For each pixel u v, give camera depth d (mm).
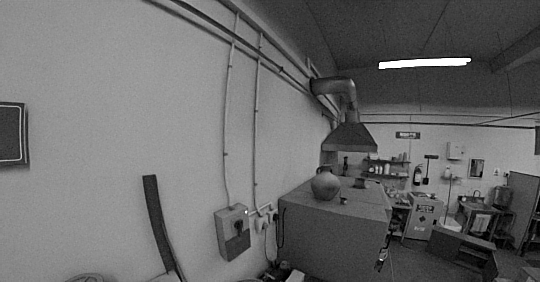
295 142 1133
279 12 831
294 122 1102
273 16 775
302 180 1302
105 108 214
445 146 1848
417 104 2129
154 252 306
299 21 1133
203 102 468
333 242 717
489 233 1132
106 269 181
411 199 2020
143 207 300
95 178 199
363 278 599
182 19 335
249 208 708
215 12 432
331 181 841
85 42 141
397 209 1924
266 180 828
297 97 1132
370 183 1220
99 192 205
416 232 1820
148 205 308
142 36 251
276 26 815
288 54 917
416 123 2172
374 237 588
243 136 658
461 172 1653
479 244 840
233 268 594
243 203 670
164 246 331
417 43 1533
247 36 609
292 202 873
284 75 942
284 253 925
